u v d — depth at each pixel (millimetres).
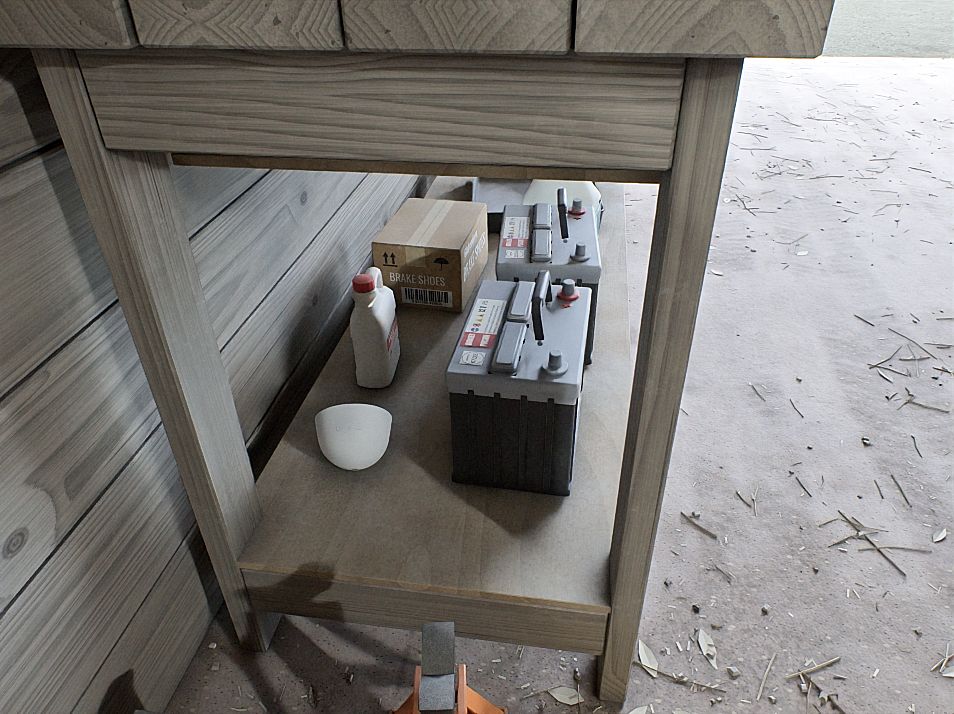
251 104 551
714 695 945
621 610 828
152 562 881
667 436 672
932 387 1501
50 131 663
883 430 1390
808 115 3229
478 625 889
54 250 678
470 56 505
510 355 901
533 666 984
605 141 524
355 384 1210
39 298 664
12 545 655
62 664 733
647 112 508
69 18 495
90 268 730
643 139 519
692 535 1176
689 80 492
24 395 656
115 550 806
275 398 1219
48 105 658
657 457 688
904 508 1218
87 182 614
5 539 647
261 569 897
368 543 917
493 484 989
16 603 667
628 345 1297
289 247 1221
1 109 607
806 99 3461
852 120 3151
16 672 671
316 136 557
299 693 957
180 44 499
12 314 634
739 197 2415
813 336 1678
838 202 2357
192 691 962
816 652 995
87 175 610
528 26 454
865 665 977
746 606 1059
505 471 970
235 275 1038
